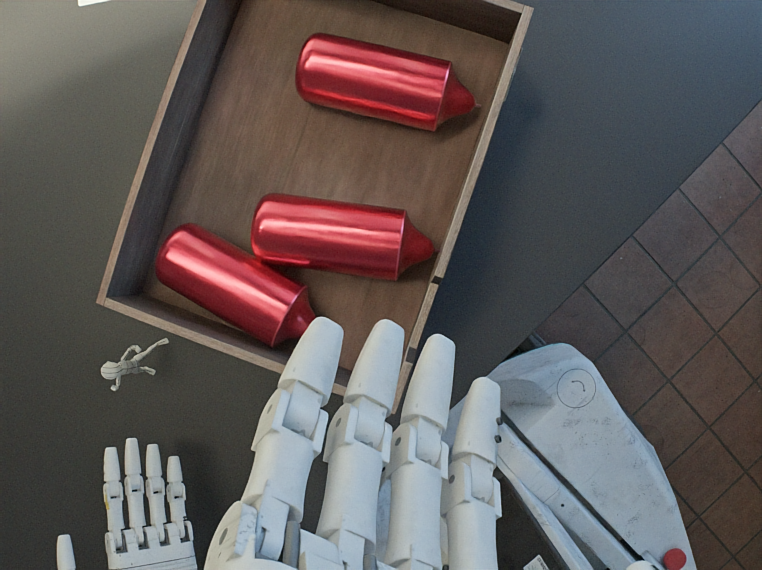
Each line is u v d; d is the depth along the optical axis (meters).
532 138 0.579
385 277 0.477
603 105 0.573
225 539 0.116
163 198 0.512
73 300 0.614
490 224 0.583
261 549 0.115
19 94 0.614
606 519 0.938
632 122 0.571
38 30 0.611
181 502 0.530
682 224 1.285
